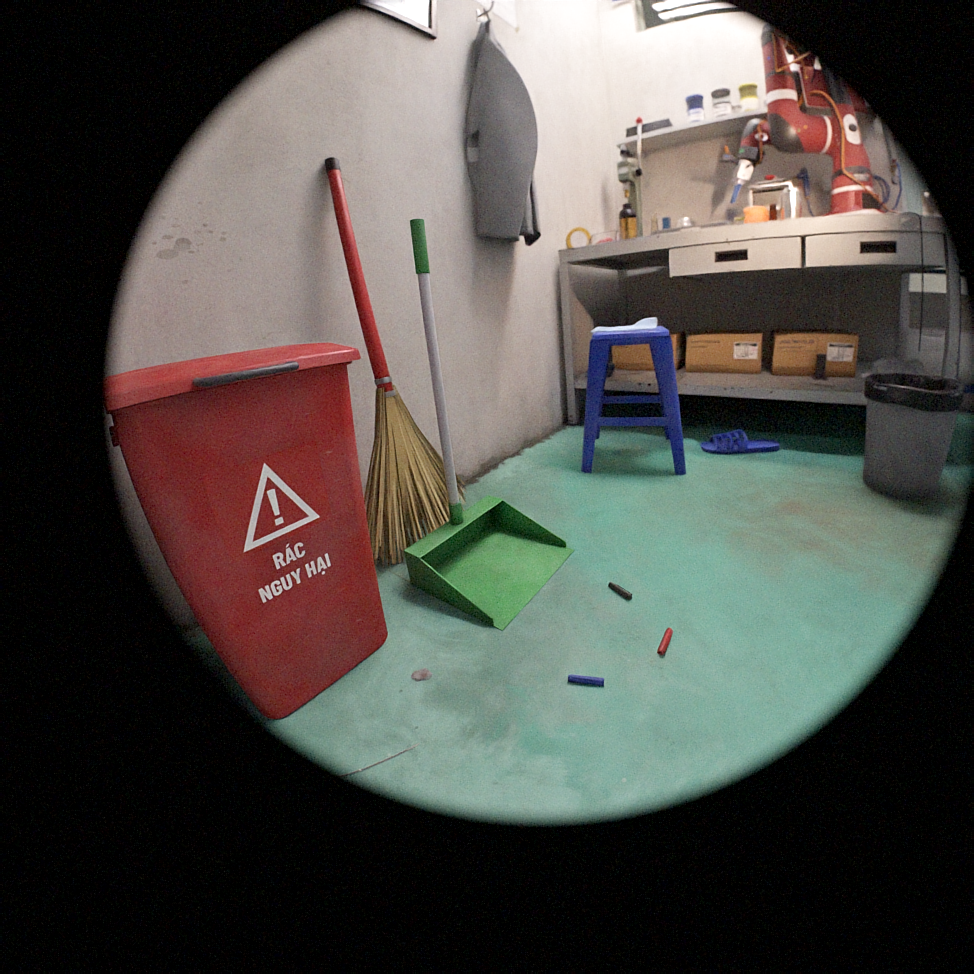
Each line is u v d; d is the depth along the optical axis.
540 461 1.345
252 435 0.411
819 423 1.496
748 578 0.692
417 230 0.680
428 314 0.718
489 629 0.628
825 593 0.620
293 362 0.415
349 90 0.795
